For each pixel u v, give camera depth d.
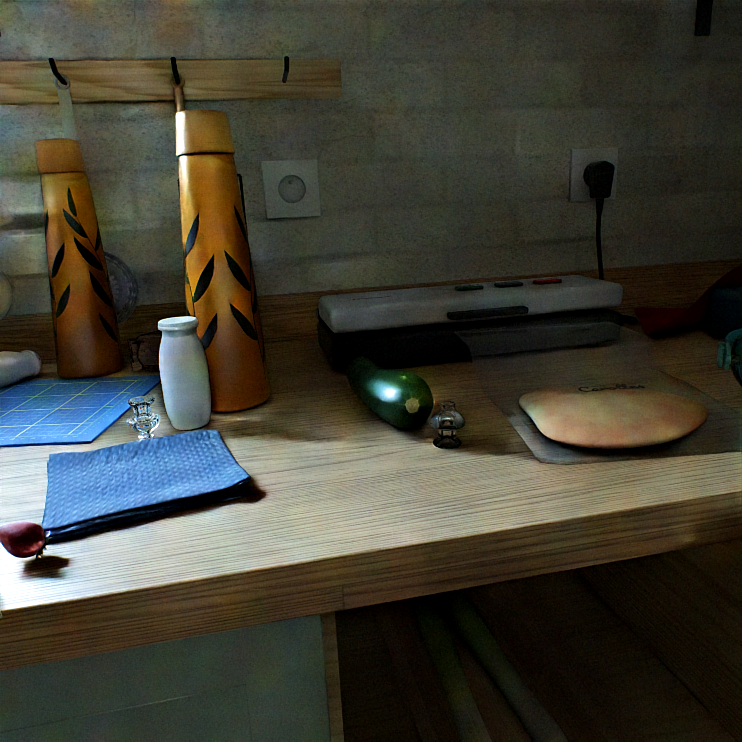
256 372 0.640
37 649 0.348
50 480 0.480
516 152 0.965
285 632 0.403
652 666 0.829
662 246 1.060
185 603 0.360
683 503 0.419
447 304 0.751
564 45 0.939
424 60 0.903
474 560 0.395
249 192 0.898
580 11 0.932
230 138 0.592
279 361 0.831
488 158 0.958
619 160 1.004
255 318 0.633
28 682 0.374
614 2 0.939
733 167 1.050
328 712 0.427
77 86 0.804
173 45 0.831
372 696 0.803
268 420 0.610
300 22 0.856
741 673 0.697
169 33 0.826
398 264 0.971
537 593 0.990
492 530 0.393
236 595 0.366
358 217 0.939
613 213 1.025
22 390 0.746
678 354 0.768
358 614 0.962
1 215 0.838
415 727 0.741
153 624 0.359
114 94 0.815
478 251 0.993
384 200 0.941
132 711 0.394
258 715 0.415
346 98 0.893
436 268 0.985
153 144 0.856
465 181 0.960
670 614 0.809
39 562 0.383
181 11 0.823
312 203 0.912
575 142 0.981
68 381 0.775
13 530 0.374
